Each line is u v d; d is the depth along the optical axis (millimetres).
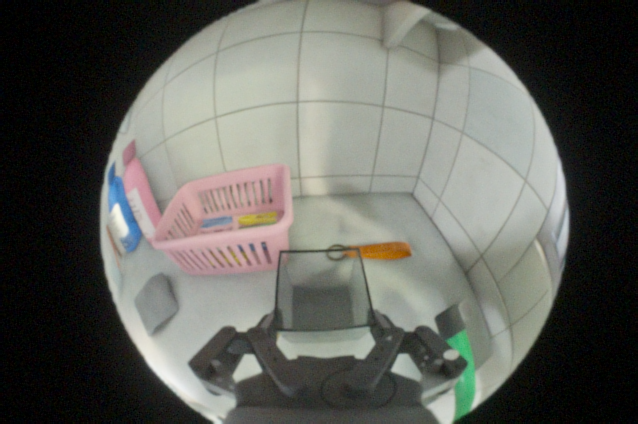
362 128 281
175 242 134
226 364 55
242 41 109
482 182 191
